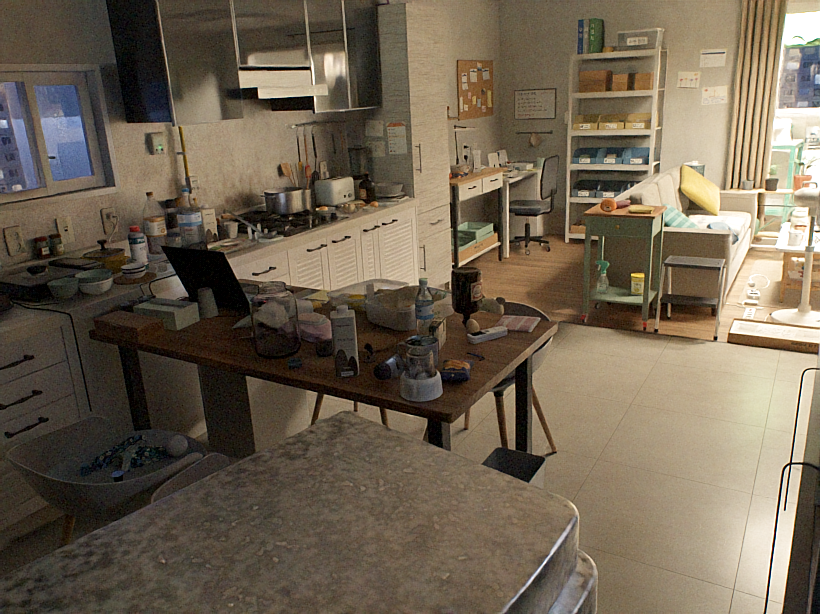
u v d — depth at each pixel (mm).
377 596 868
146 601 881
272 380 2186
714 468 2881
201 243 3360
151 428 2842
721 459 2945
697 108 6362
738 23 6012
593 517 2600
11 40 2926
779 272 5554
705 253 4511
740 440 3087
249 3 3599
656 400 3503
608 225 4389
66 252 3226
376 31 4609
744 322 4368
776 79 5910
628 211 4328
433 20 4833
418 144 4850
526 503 1042
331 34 4207
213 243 3593
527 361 2481
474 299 2420
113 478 2040
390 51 4655
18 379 2517
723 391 3565
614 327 4548
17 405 2525
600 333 4455
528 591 877
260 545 978
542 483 2502
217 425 3032
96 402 2808
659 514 2599
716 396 3514
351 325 2058
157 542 997
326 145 4832
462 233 6004
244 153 4158
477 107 6818
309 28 4026
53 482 1847
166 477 1984
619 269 4829
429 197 5075
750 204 5833
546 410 3457
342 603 859
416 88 4740
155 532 1020
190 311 2676
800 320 4372
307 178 4395
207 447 3267
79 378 2729
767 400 3445
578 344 4290
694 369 3845
